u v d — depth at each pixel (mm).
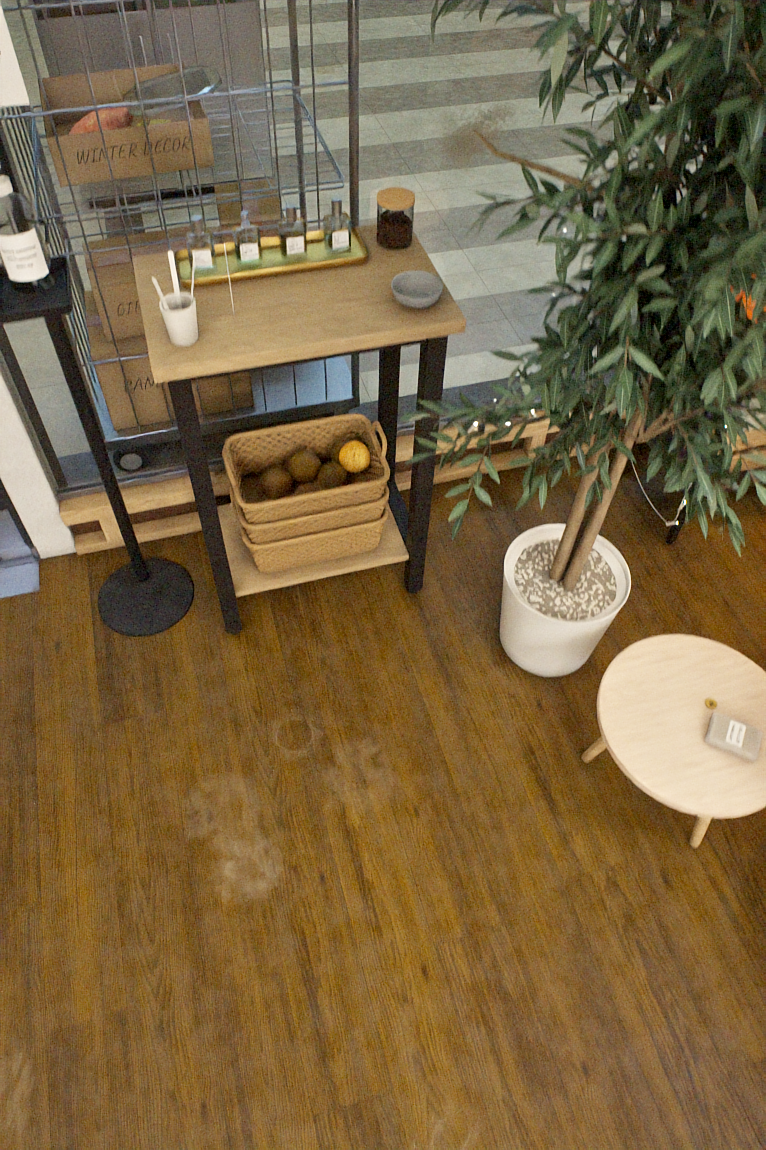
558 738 1871
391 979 1549
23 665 1966
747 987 1549
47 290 1358
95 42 2843
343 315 1434
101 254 2043
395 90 4104
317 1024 1499
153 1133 1389
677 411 1050
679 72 765
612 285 978
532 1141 1392
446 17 4779
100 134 1765
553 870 1683
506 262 3119
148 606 2066
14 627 2034
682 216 959
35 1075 1438
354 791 1783
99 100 2008
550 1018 1512
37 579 2127
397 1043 1482
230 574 1844
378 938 1595
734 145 975
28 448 1883
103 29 2819
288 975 1550
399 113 3934
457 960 1572
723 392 920
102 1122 1397
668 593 2138
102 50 2868
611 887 1664
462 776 1809
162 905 1626
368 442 1903
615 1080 1450
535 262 3123
